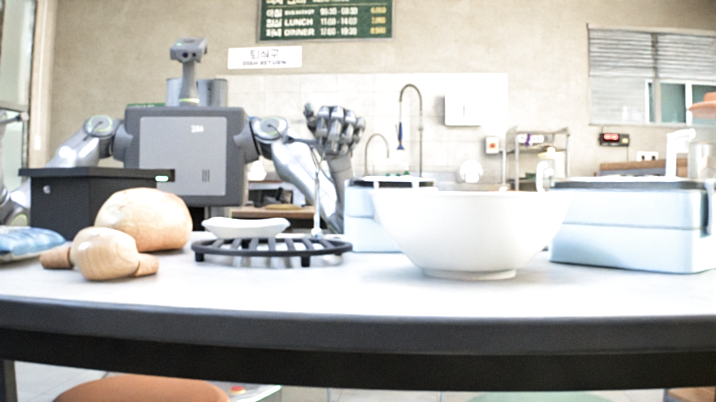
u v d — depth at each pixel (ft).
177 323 1.368
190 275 1.888
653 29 16.814
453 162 17.345
